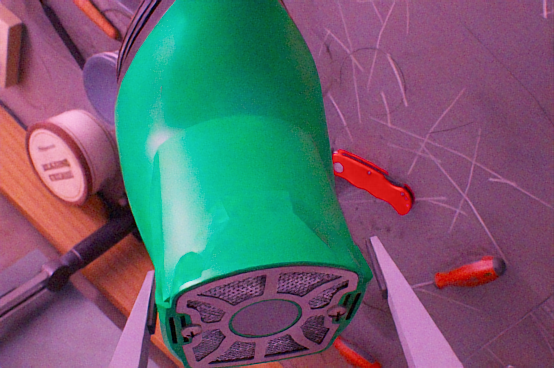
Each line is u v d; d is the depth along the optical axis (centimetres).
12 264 80.9
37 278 76.7
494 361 64.5
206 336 24.6
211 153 25.4
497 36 48.9
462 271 58.7
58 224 87.6
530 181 53.0
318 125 29.0
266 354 26.8
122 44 30.9
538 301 58.0
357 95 59.1
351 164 61.7
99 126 83.5
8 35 83.2
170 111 26.8
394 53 54.8
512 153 52.8
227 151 25.3
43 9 79.4
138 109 27.6
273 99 27.3
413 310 20.9
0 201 90.2
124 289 85.0
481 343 64.4
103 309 85.6
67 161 81.4
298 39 28.7
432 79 53.9
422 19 51.8
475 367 66.4
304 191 24.8
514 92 50.2
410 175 59.8
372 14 54.3
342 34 56.9
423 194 60.0
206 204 23.8
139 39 28.2
